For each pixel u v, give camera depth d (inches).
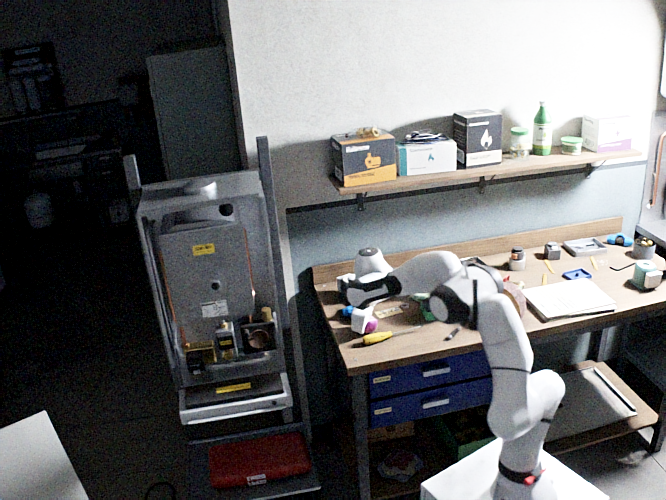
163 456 110.27
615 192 101.66
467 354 79.15
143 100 216.70
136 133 221.85
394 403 80.15
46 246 214.45
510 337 55.41
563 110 93.16
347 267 96.29
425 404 80.07
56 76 206.49
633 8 88.09
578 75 91.14
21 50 200.01
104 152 200.98
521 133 87.15
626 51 90.95
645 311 82.01
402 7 81.86
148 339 149.79
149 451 111.73
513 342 55.43
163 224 75.56
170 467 107.60
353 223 94.20
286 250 93.87
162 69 110.99
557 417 101.59
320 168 89.46
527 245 101.44
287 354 93.13
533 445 57.72
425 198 94.84
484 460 68.19
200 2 207.03
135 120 212.63
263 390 78.18
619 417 99.30
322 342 102.20
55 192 224.45
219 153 119.96
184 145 117.88
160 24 207.41
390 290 66.06
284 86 83.43
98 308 166.96
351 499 97.52
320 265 95.63
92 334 153.90
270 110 84.45
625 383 107.77
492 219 98.84
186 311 76.56
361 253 74.27
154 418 120.93
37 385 133.83
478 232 99.33
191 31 210.65
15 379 136.50
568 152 89.96
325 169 89.68
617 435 95.95
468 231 98.87
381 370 77.35
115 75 211.53
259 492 85.74
